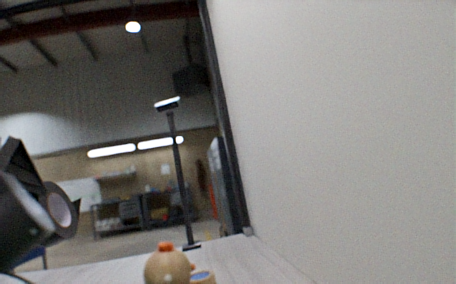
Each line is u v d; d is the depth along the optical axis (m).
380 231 0.229
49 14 5.227
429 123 0.163
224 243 0.754
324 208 0.332
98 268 0.692
